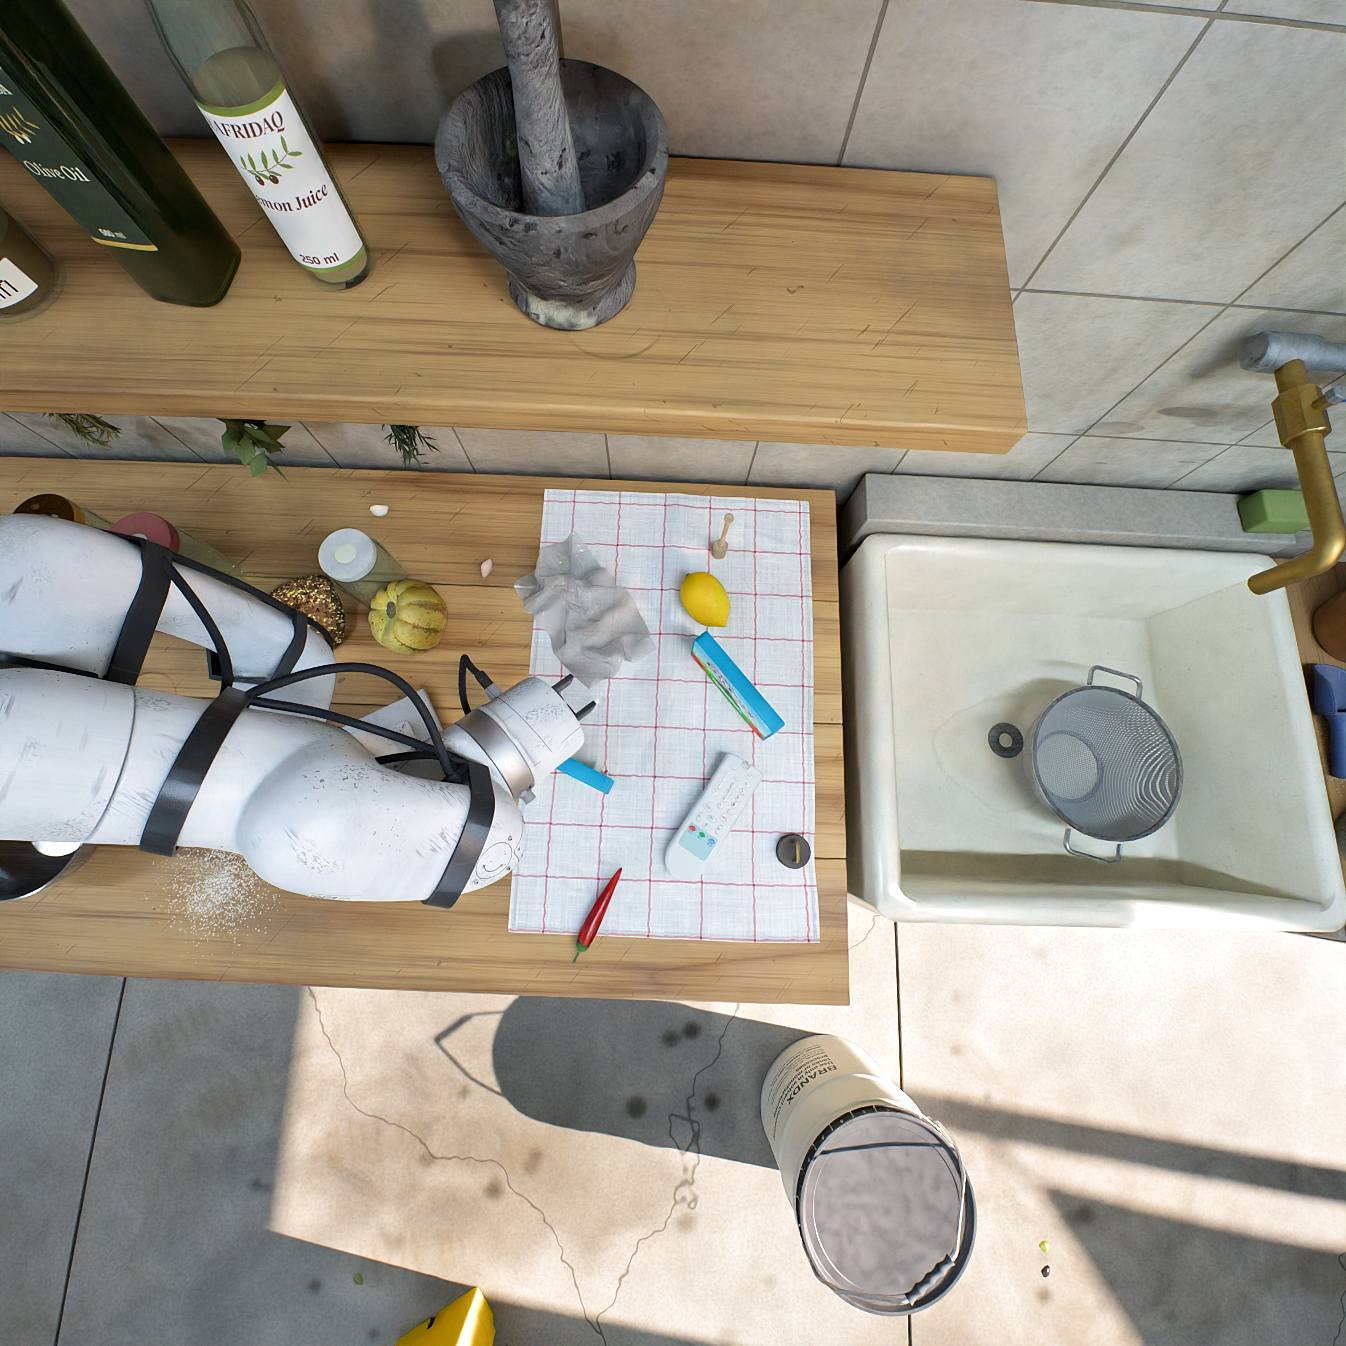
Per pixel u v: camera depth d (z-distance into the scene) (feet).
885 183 1.426
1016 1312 4.460
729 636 2.663
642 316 1.321
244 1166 4.556
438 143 1.036
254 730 1.055
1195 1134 4.762
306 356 1.278
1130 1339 4.432
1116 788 3.152
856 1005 4.928
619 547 2.744
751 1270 4.487
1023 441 2.475
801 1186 3.513
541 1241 4.498
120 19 1.198
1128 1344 4.424
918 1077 4.817
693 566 2.733
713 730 2.566
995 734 3.258
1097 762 3.232
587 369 1.287
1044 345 1.971
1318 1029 4.961
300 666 1.636
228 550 2.702
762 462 2.705
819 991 2.349
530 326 1.308
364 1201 4.526
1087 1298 4.489
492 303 1.320
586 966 2.349
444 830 1.160
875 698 2.560
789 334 1.320
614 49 1.237
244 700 1.117
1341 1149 4.756
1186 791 3.110
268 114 0.978
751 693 2.346
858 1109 3.646
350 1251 4.449
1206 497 2.740
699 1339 4.379
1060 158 1.405
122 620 1.149
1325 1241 4.603
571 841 2.447
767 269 1.359
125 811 0.897
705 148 1.423
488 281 1.333
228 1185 4.524
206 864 2.396
